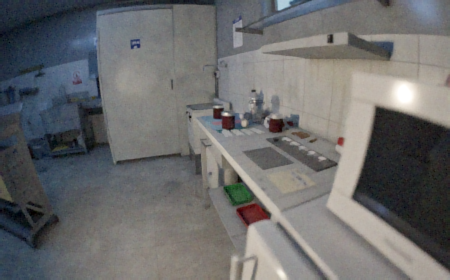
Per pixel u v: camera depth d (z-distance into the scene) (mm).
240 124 1059
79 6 2123
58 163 2269
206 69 2289
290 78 1034
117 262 944
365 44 385
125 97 2093
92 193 1659
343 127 718
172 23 1974
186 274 920
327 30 689
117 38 1833
